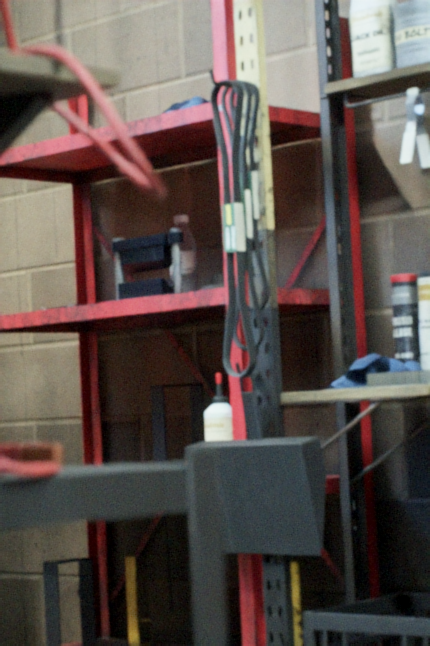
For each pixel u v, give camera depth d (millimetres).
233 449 3206
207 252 3974
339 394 3112
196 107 3418
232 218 3169
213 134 3765
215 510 1489
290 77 3794
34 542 4410
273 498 3160
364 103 3383
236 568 3902
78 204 4243
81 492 1380
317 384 3732
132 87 4159
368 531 3569
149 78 4117
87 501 1384
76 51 4307
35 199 4418
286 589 3194
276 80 3824
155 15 4104
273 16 3832
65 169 4177
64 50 4340
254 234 3203
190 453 1471
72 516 1371
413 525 3545
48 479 1356
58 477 1364
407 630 3015
